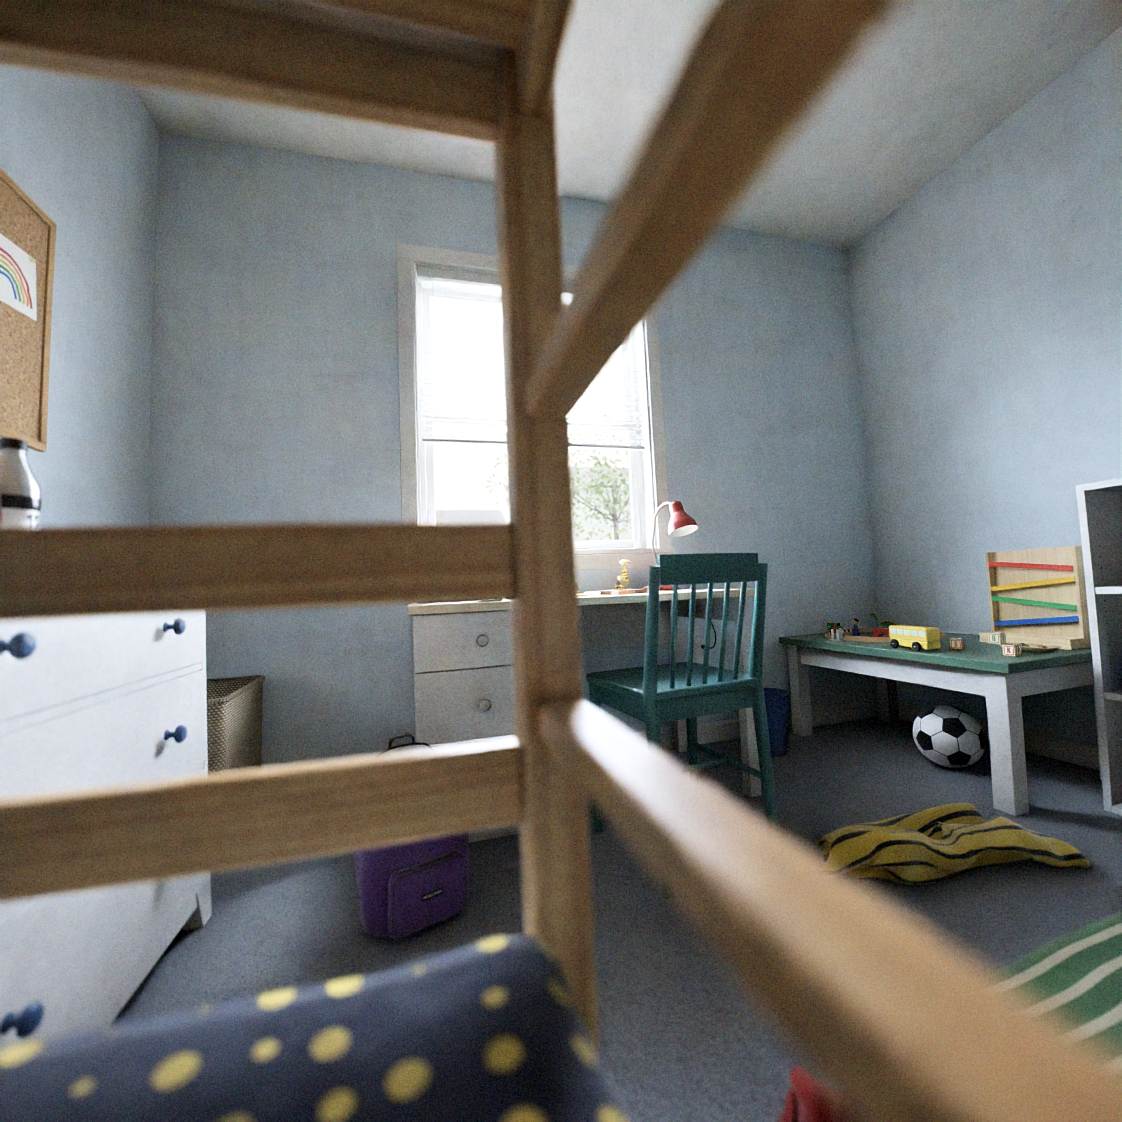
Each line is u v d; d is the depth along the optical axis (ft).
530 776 1.386
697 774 5.047
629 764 0.871
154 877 1.169
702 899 0.548
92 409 4.517
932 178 6.940
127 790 1.176
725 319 7.697
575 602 1.455
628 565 6.923
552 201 1.520
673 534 6.432
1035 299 5.817
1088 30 4.926
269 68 1.363
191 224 5.741
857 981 0.372
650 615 3.713
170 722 3.117
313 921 3.475
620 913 3.444
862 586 8.079
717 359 7.606
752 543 7.553
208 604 1.241
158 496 5.478
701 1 4.668
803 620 7.716
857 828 3.814
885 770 5.727
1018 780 4.487
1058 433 5.659
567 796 1.409
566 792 1.409
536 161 1.515
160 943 2.897
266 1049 0.933
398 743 5.997
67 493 4.170
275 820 1.249
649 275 0.796
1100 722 4.465
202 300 5.725
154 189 5.609
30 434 3.718
